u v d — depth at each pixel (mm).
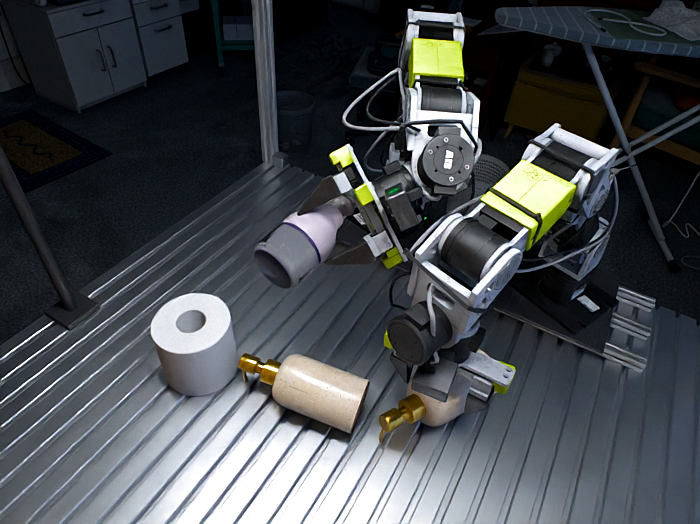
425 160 518
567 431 693
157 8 2908
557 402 727
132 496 596
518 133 2939
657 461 667
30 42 2672
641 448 681
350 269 916
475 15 3093
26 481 602
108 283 859
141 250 923
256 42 987
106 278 864
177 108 2935
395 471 649
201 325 706
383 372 750
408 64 735
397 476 644
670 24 1621
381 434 647
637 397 741
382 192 584
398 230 924
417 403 642
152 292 845
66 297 769
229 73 3364
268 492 608
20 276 1846
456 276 542
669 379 784
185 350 634
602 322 816
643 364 764
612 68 2606
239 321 808
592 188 530
